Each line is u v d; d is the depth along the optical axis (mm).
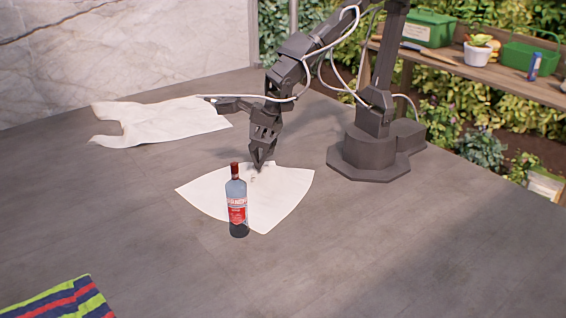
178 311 610
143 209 832
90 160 1005
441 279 666
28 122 1213
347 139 953
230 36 1546
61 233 761
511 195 875
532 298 622
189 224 792
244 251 728
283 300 632
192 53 1479
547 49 1585
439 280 664
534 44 1623
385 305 622
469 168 974
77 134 1133
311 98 1355
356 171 944
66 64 1216
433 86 3424
